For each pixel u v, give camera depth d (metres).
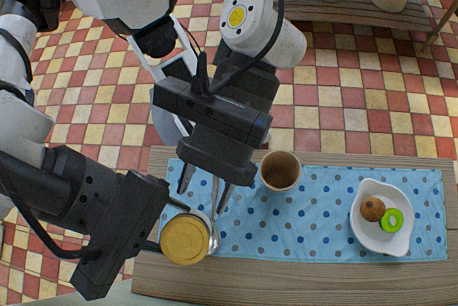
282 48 0.321
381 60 1.651
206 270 0.567
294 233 0.571
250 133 0.248
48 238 0.164
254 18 0.275
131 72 1.835
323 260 0.545
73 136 1.724
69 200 0.242
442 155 1.402
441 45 1.647
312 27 1.797
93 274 0.207
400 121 1.501
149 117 1.696
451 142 1.418
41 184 0.201
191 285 0.559
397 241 0.519
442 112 1.486
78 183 0.250
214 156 0.358
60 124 1.773
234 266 0.563
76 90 1.852
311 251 0.554
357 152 1.475
